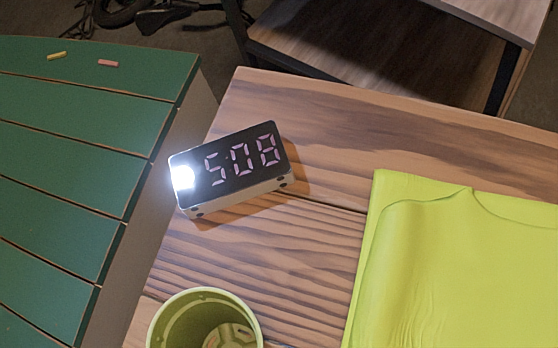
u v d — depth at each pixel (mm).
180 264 456
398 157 467
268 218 462
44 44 1133
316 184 469
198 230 468
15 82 1095
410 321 376
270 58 920
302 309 420
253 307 428
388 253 388
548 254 392
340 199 459
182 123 1019
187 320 381
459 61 848
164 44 1610
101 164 933
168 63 1016
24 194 940
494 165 446
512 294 380
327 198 461
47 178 944
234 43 1555
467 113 475
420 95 831
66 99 1028
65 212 902
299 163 482
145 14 1546
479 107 802
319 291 424
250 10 1609
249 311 342
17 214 922
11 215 924
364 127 487
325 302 419
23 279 854
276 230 455
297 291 428
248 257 449
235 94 530
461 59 849
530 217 412
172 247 465
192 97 1033
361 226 444
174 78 994
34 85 1073
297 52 913
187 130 1048
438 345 367
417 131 475
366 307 375
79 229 880
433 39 878
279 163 453
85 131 977
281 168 451
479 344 362
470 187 430
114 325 917
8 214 926
